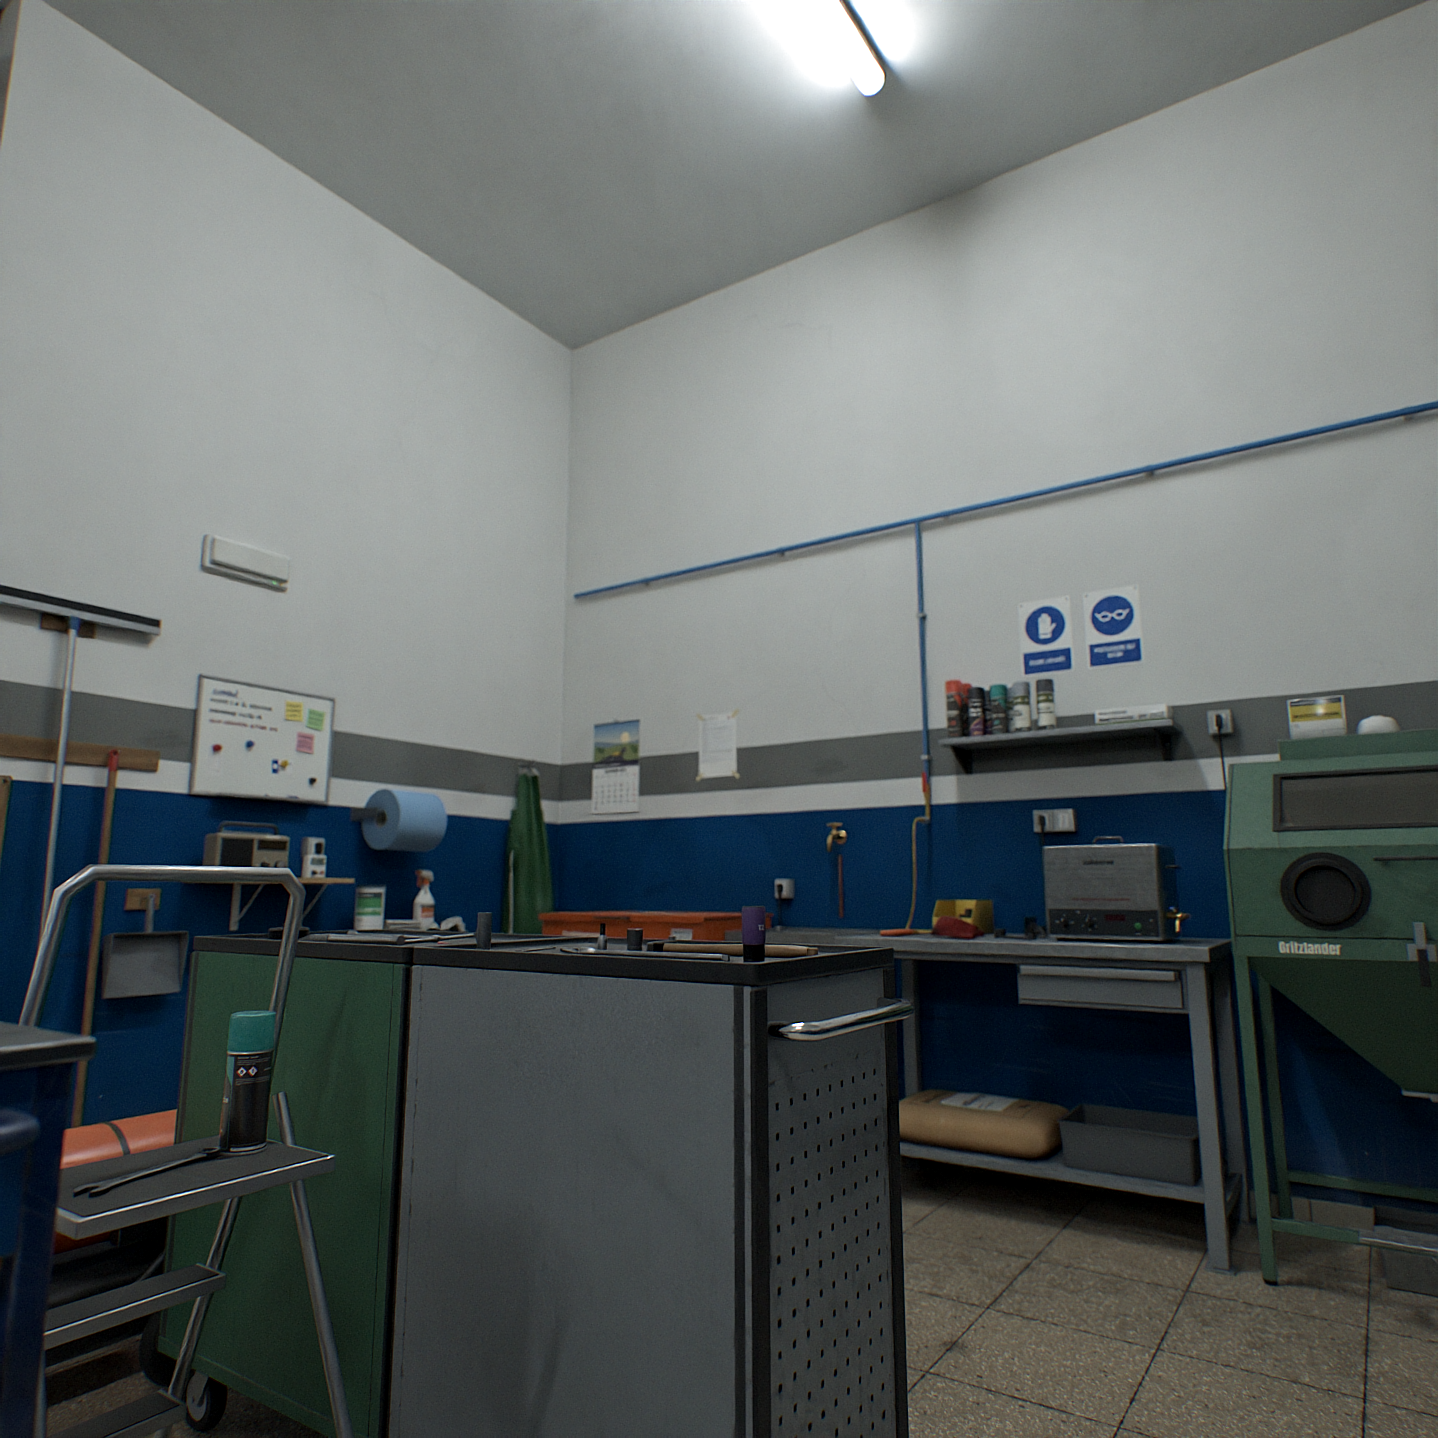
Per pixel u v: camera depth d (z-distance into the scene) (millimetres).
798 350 4678
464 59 3615
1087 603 3742
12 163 3245
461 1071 1553
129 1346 2267
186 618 3583
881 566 4264
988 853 3822
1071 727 3712
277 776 3811
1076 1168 3062
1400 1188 2911
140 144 3610
